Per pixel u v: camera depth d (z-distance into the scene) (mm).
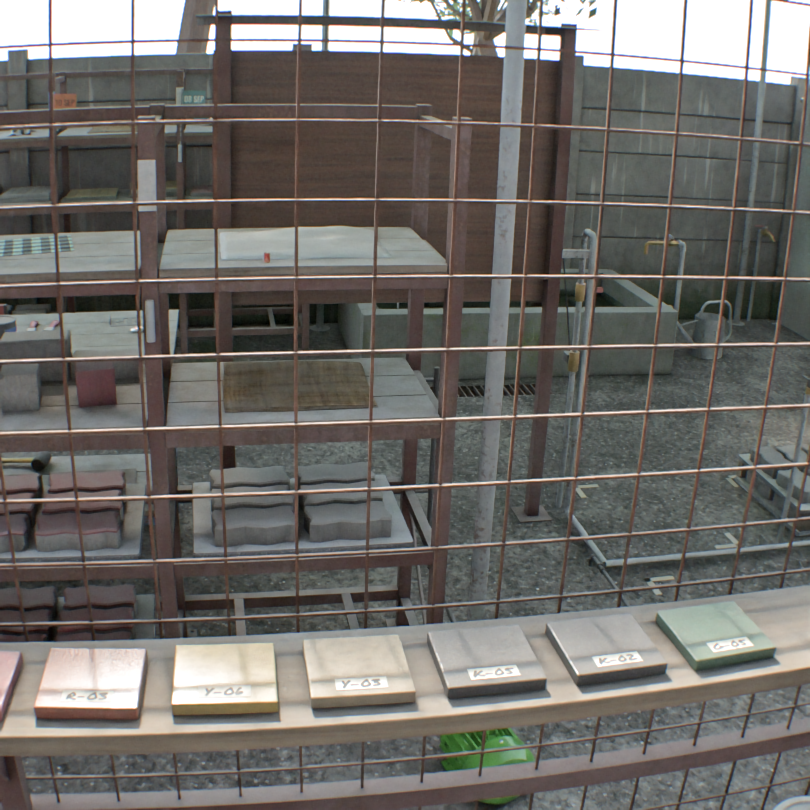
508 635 1017
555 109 3601
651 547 3907
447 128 2411
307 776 2607
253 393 2659
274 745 888
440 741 2771
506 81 2229
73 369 2718
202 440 2475
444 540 2699
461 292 2459
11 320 3238
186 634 3181
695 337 6315
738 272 7156
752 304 7193
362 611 1080
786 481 4143
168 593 2611
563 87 3526
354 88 3450
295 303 948
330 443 4806
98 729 862
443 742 2625
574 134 6536
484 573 2674
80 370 2508
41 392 2585
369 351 976
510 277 975
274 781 2580
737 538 3986
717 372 6045
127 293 2312
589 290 3793
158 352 2376
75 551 2576
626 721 2864
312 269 2372
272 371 2786
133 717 878
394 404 2635
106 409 2529
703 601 1109
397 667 959
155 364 2385
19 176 5988
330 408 2584
